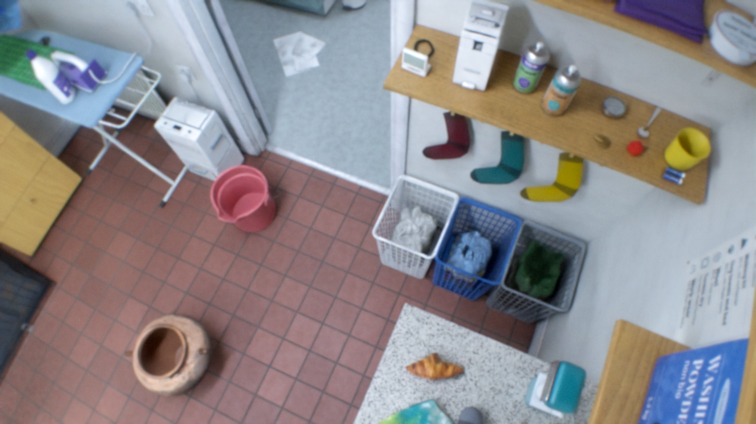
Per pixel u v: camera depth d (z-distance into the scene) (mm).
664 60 923
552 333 1836
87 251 2288
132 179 2438
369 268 2210
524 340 2064
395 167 1912
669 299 989
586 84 1072
